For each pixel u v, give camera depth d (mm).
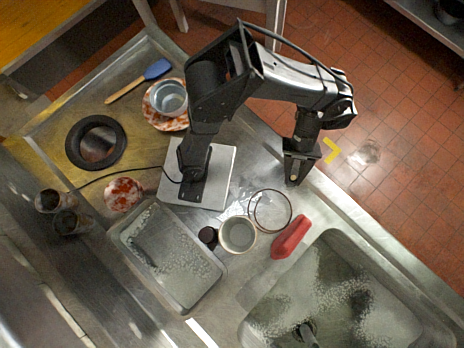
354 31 1809
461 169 1593
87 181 706
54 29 1521
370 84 1721
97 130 789
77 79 1747
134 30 1825
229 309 635
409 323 728
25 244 501
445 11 1534
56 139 733
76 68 1764
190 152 477
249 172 708
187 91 361
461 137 1637
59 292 480
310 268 772
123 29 1819
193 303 573
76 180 707
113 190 659
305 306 754
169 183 684
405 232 1515
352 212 662
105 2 1605
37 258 495
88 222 630
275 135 708
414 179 1582
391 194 1563
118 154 711
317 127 498
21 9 1556
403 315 740
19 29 1526
